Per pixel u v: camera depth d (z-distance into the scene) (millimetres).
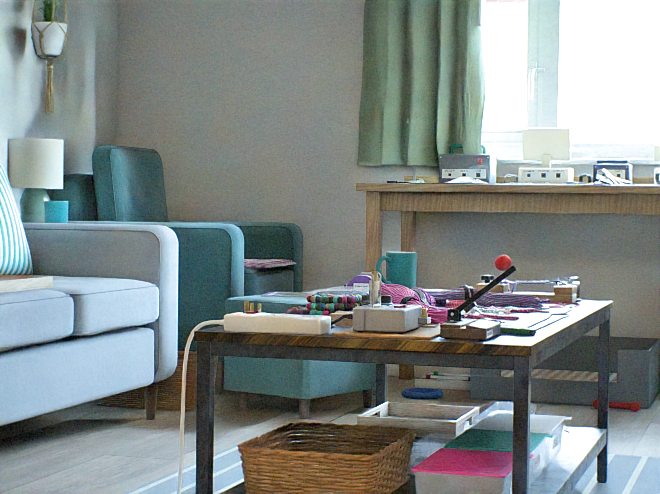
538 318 2849
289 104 5675
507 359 2298
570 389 4808
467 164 5259
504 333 2486
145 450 3806
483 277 3387
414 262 3507
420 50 5350
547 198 4792
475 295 2400
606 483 3411
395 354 2356
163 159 5850
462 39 5421
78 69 5574
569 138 5196
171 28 5825
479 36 5300
